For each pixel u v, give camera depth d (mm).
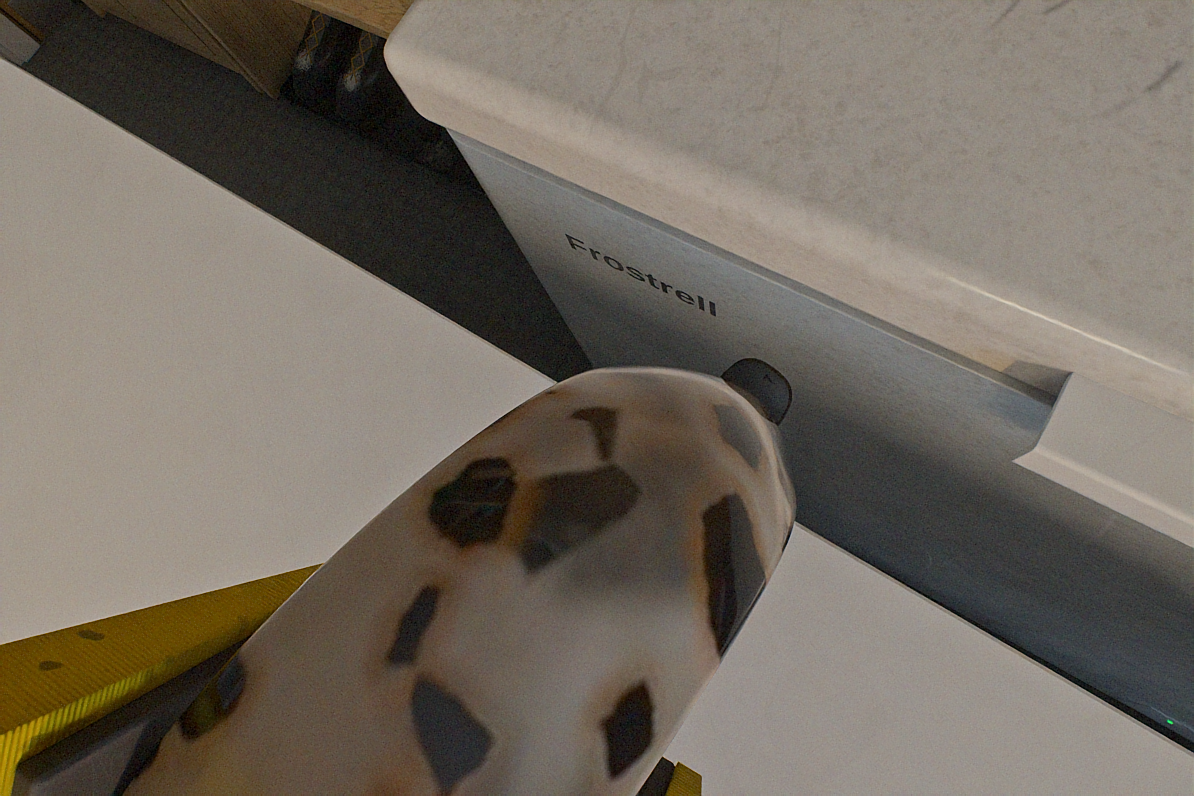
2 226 386
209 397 328
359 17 902
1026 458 262
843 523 812
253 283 341
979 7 284
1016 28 278
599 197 368
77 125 397
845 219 270
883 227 265
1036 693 232
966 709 234
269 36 1421
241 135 1494
